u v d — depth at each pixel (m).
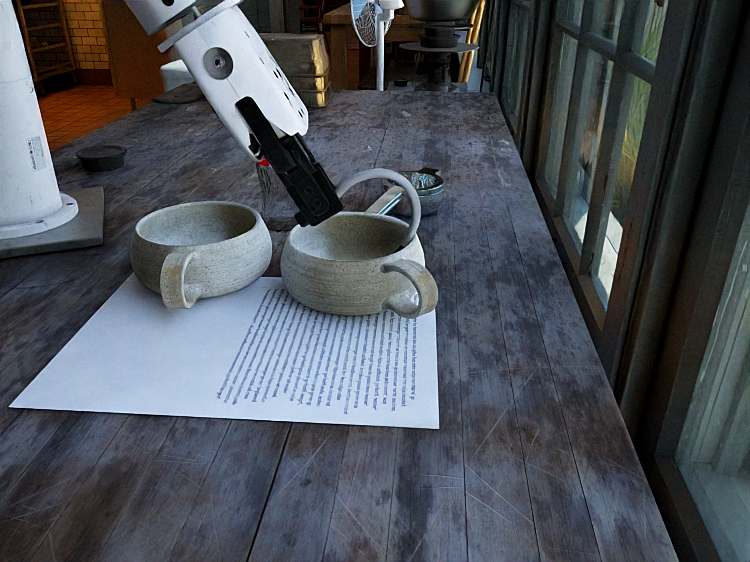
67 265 0.634
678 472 0.572
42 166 0.680
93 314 0.548
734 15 0.458
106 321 0.536
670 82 0.503
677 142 0.510
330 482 0.372
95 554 0.327
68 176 0.895
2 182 0.653
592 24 0.993
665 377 0.579
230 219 0.641
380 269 0.508
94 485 0.370
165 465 0.385
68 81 6.359
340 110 1.284
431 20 2.018
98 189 0.807
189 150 1.016
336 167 0.933
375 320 0.537
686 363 0.547
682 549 0.526
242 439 0.405
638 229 0.563
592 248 0.913
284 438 0.406
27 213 0.678
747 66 0.453
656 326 0.579
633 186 0.583
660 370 0.592
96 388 0.452
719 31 0.463
